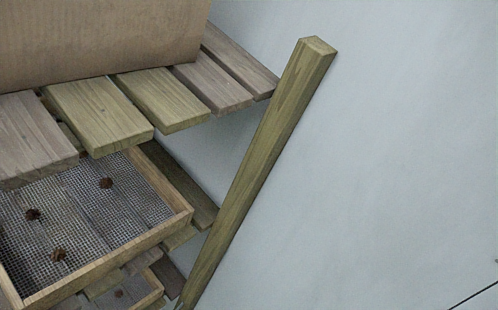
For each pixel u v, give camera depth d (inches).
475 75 15.42
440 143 17.50
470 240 18.01
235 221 28.50
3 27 12.02
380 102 18.89
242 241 31.77
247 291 33.97
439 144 17.55
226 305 37.67
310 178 23.91
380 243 21.91
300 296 28.87
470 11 14.70
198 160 32.15
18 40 12.69
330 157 22.23
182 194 31.56
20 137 12.64
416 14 16.23
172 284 40.40
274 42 22.16
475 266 18.25
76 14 13.58
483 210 17.08
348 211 22.73
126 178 30.83
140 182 31.02
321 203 24.01
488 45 14.68
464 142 16.70
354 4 18.04
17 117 13.23
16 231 24.32
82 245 25.10
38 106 13.98
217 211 31.52
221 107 18.08
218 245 31.03
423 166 18.48
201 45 22.21
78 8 13.47
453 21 15.28
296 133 23.41
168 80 18.20
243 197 26.40
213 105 18.25
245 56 22.87
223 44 23.01
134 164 31.59
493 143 15.82
